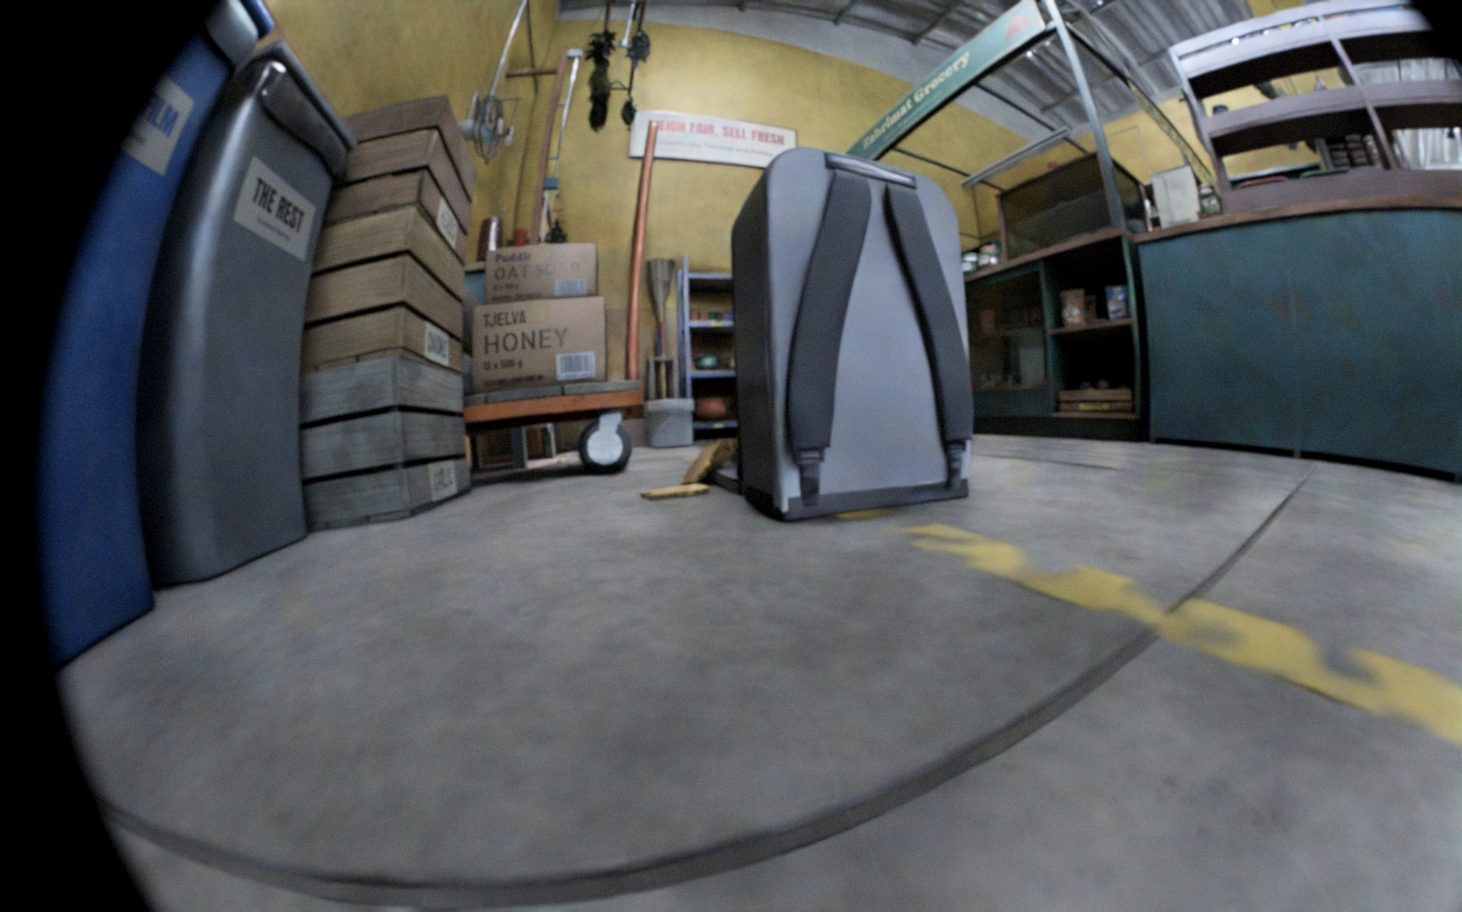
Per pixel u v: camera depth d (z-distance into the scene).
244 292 0.177
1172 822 0.058
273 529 0.273
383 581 0.217
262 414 0.248
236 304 0.169
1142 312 1.369
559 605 0.197
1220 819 0.053
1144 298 1.372
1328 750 0.052
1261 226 0.778
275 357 0.259
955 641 0.154
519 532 0.363
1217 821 0.053
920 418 0.405
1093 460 0.801
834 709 0.119
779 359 0.343
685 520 0.392
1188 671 0.108
